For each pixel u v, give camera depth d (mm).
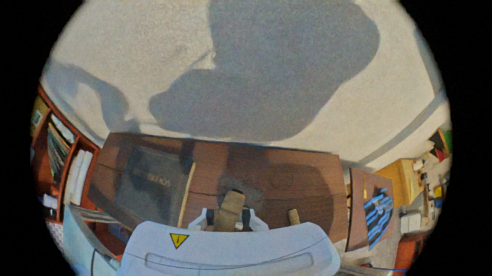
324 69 181
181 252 70
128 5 61
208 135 420
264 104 285
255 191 351
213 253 76
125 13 72
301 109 284
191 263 64
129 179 292
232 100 281
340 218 303
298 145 436
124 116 335
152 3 79
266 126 357
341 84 197
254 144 451
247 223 139
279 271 60
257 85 240
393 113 203
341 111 264
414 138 202
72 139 370
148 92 253
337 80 193
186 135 429
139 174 307
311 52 159
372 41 89
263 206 330
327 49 145
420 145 281
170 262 59
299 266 61
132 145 386
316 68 184
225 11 116
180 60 190
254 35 151
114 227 668
